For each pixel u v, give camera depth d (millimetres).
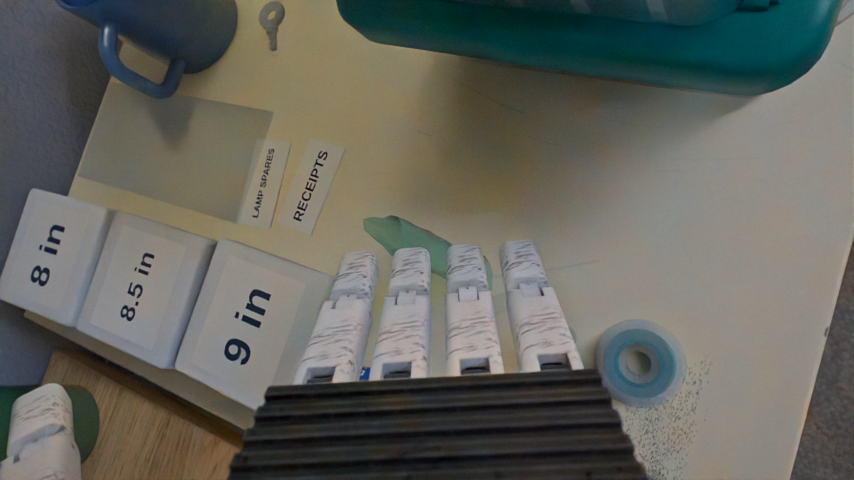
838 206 273
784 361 269
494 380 119
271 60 424
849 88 280
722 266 287
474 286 187
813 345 266
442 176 354
